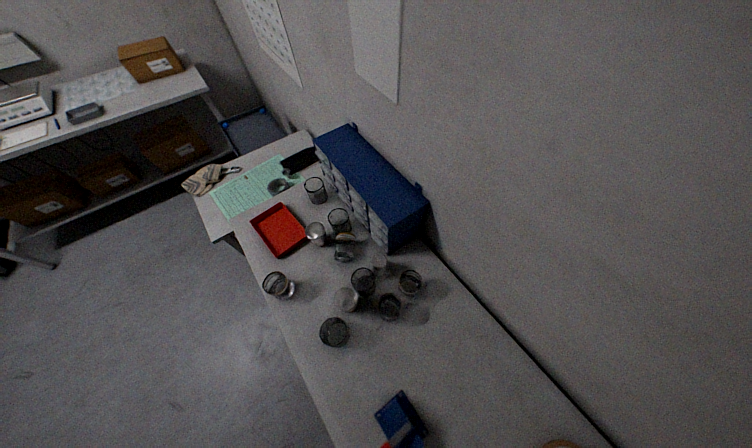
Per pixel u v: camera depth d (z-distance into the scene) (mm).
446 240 812
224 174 1363
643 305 383
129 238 1988
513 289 646
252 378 1471
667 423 465
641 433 536
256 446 1310
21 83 1603
